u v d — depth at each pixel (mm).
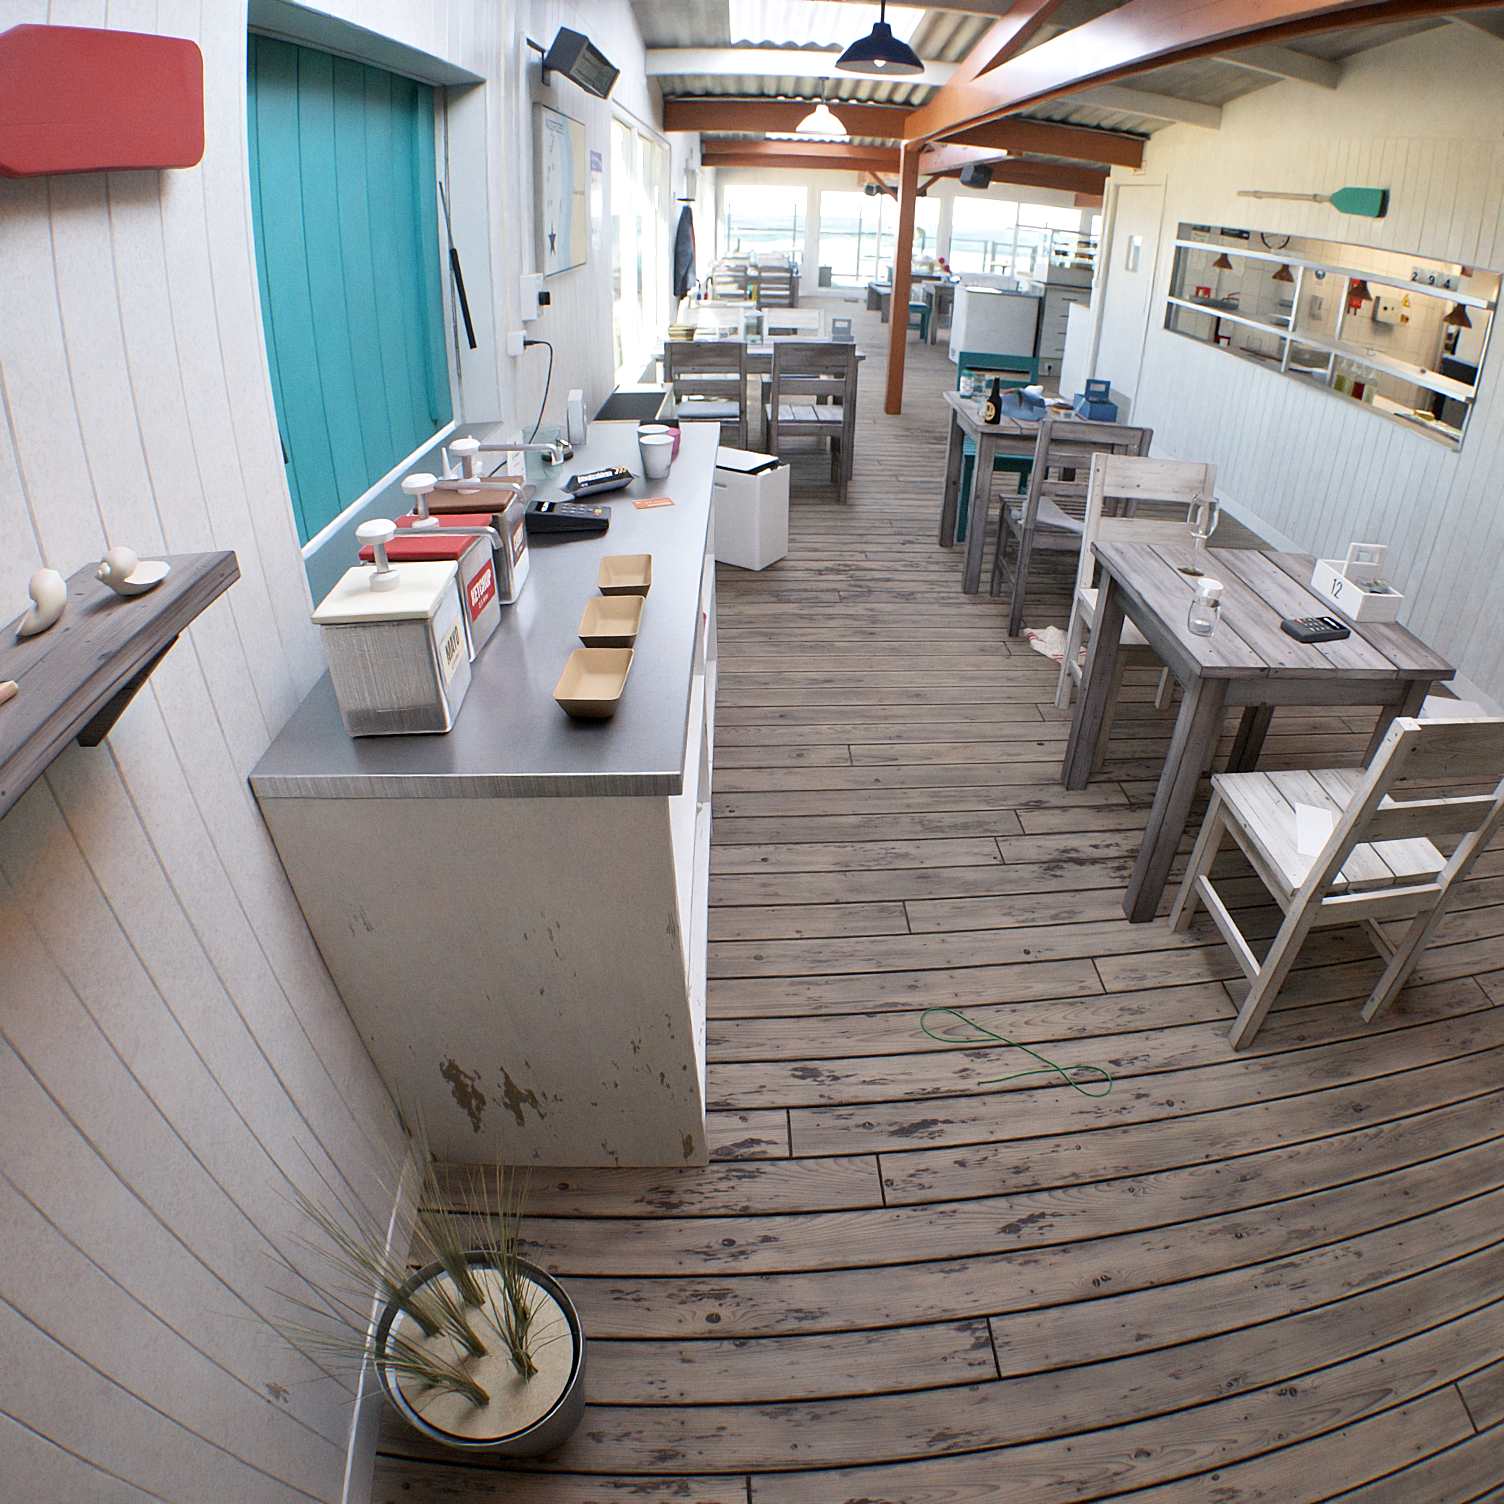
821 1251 1403
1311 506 4371
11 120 393
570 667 1188
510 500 1358
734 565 3977
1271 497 4753
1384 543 3795
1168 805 1958
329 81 1207
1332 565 2145
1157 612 1939
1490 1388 1085
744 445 4549
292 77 1079
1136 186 6137
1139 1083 1741
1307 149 3944
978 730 2899
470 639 1227
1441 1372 1135
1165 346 5913
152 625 561
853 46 2378
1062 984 1980
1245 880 2313
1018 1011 1907
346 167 1355
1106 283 6903
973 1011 1903
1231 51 1811
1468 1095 1670
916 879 2269
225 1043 872
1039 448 3061
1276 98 4119
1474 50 2604
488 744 1075
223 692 927
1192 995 1955
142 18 544
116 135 536
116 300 647
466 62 1544
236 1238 806
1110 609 2321
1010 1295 1341
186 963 813
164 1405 570
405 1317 1008
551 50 1923
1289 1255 1391
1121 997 1948
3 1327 398
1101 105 4671
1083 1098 1708
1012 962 2035
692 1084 1388
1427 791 2722
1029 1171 1560
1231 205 4803
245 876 963
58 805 621
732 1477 1047
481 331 2054
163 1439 544
